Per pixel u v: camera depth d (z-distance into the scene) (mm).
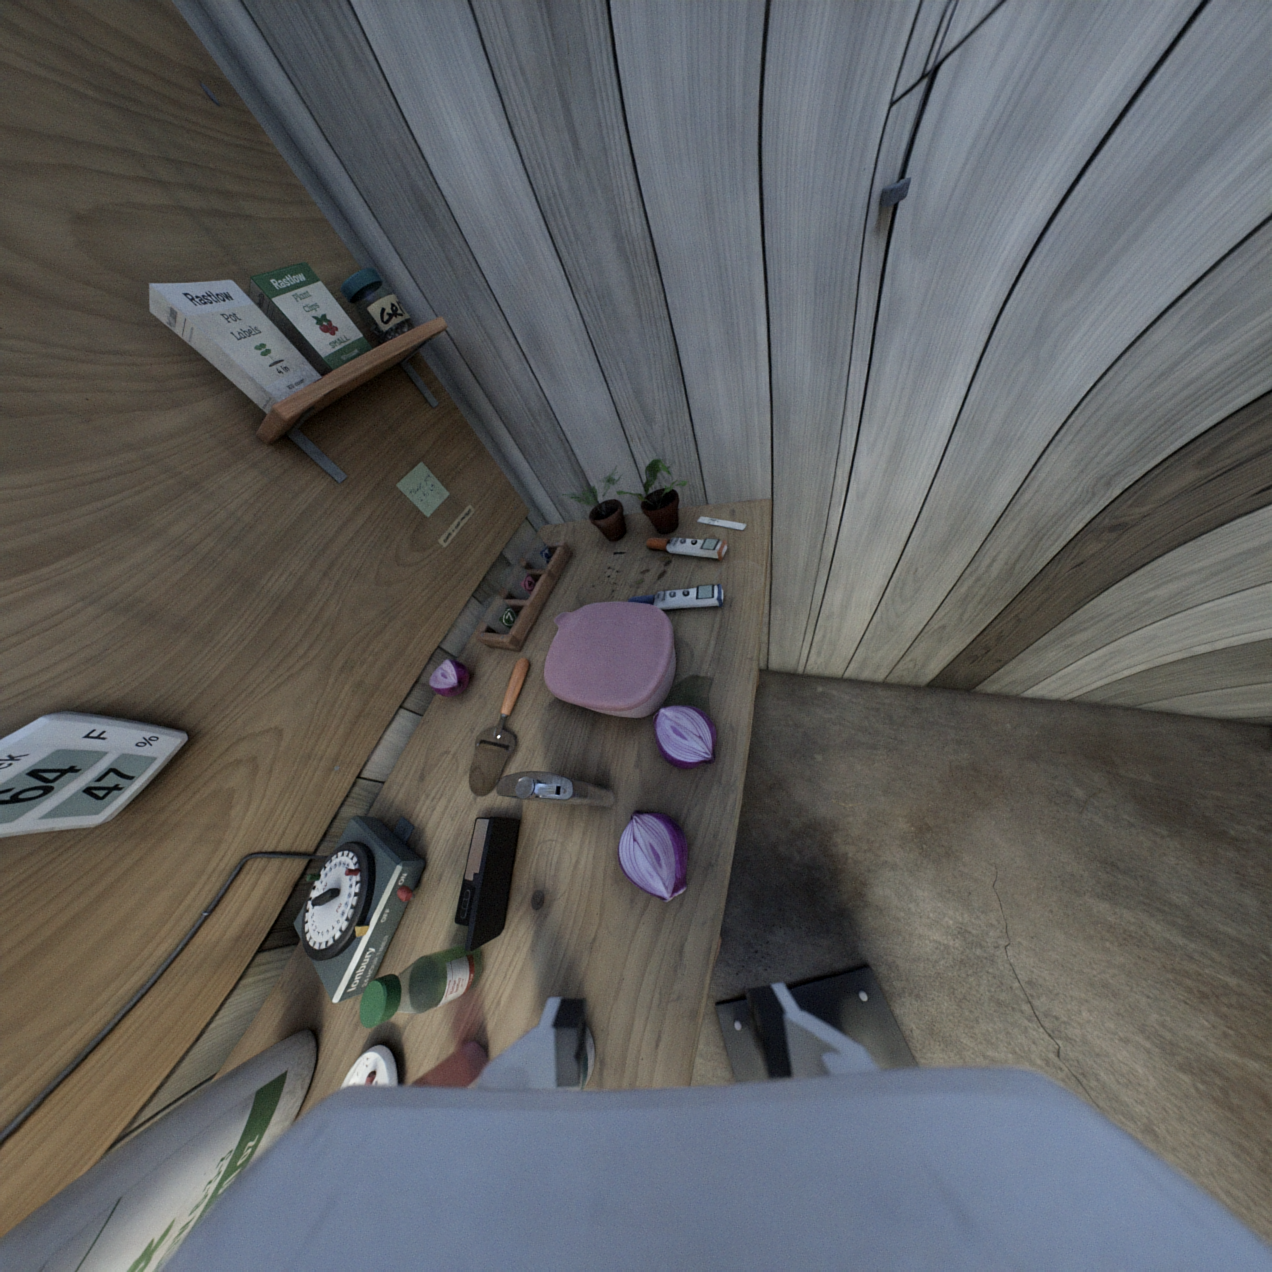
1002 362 322
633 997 245
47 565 229
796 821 926
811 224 289
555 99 265
